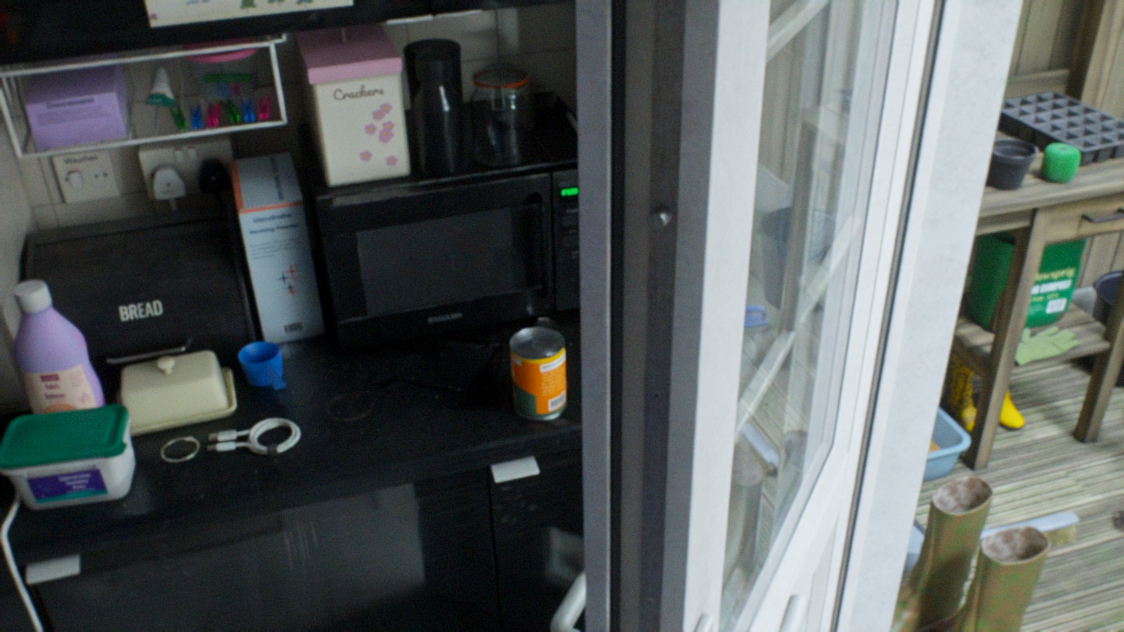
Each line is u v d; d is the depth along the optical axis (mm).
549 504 1557
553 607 1675
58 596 1383
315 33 1572
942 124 1417
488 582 1603
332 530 1461
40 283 1372
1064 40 2696
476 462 1448
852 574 1766
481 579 1596
